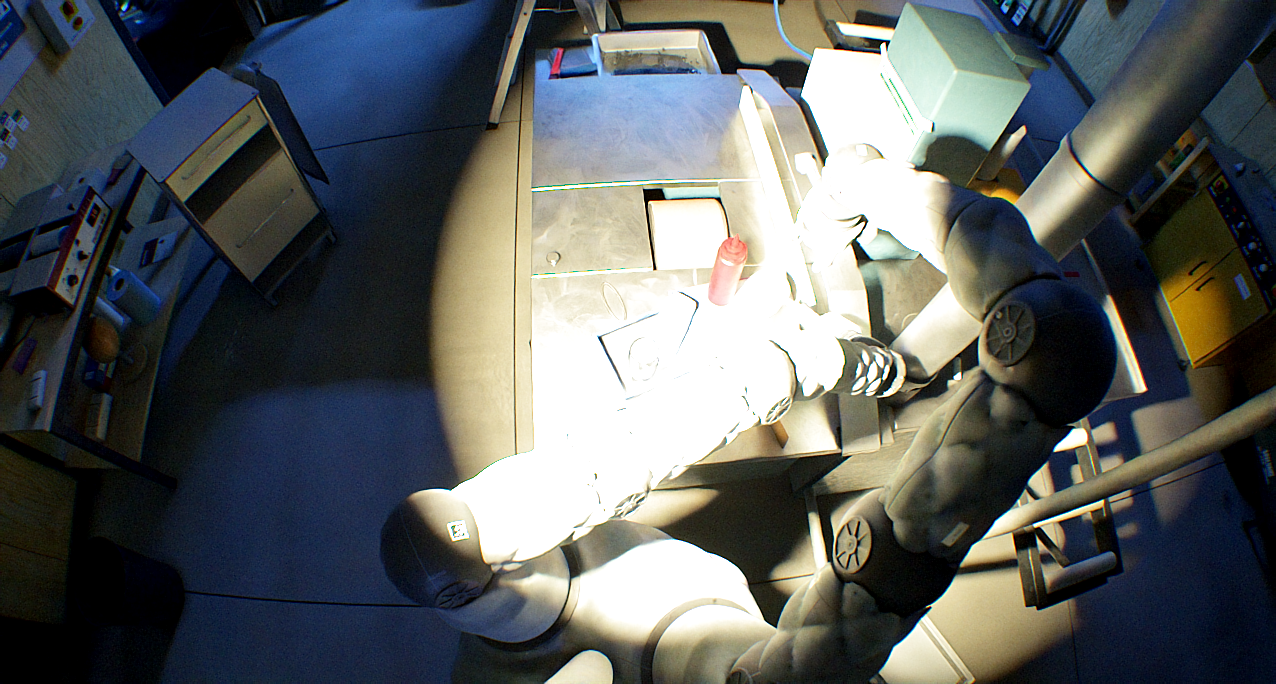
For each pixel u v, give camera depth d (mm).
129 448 1624
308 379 2031
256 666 1571
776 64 2891
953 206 401
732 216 1292
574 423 1076
